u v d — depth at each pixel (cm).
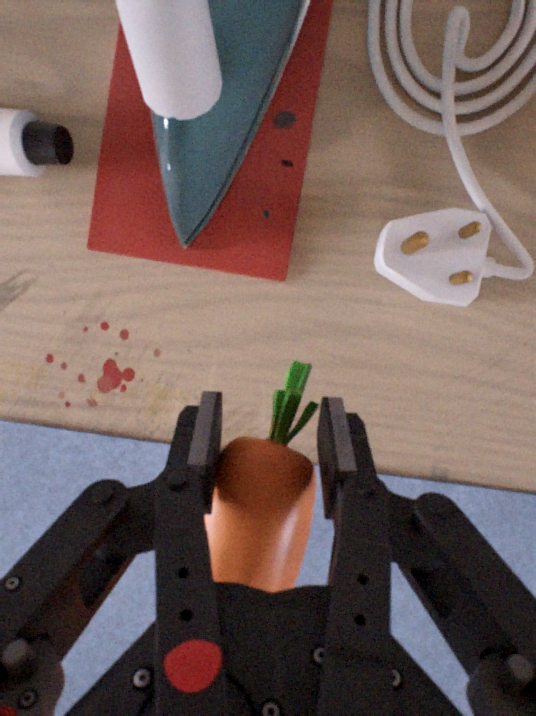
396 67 26.9
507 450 29.0
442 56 27.4
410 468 29.3
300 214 28.3
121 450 29.3
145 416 29.5
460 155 26.2
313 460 29.4
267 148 27.7
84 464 29.4
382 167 28.0
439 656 29.7
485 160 27.7
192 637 8.7
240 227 28.1
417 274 25.4
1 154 25.4
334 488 13.7
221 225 28.1
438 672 29.8
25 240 28.9
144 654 8.9
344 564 10.1
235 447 15.8
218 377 29.2
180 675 7.9
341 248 28.4
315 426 29.3
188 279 28.8
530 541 29.0
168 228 28.2
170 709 7.5
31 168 26.8
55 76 28.1
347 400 29.1
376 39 26.8
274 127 27.6
